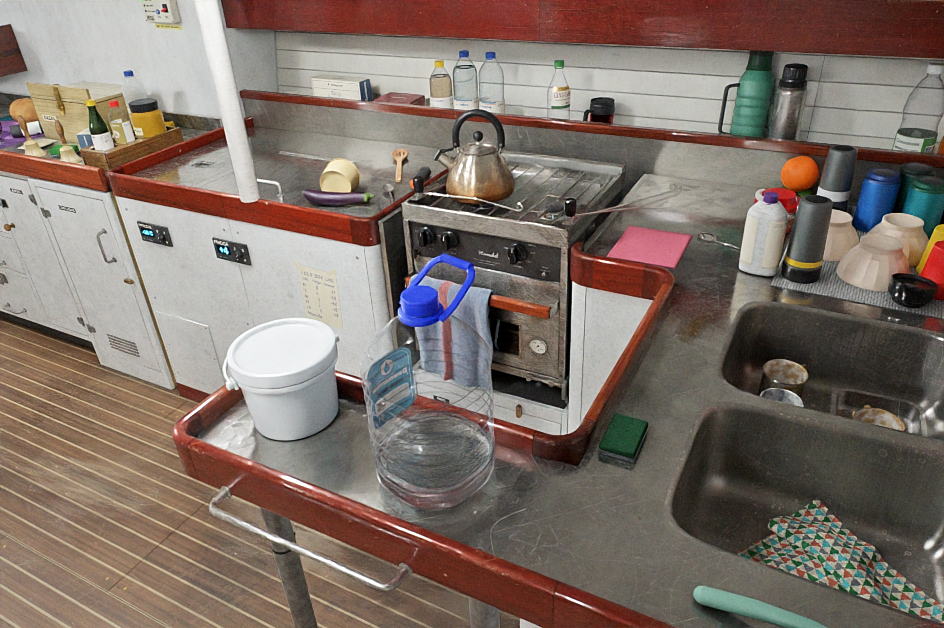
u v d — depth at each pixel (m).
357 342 2.213
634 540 0.998
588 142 2.297
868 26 1.788
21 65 3.307
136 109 2.613
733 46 1.957
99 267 2.747
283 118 2.874
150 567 2.153
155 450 2.619
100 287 2.816
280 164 2.516
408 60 2.755
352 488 1.114
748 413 1.240
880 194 1.748
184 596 2.056
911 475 1.150
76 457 2.607
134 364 2.989
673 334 1.447
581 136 2.298
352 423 1.252
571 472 1.121
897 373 1.473
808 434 1.206
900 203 1.805
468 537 1.018
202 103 2.891
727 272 1.663
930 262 1.500
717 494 1.299
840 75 2.092
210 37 1.863
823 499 1.243
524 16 2.197
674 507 1.096
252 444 1.217
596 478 1.107
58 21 3.069
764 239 1.590
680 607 0.903
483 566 0.932
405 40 2.735
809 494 1.252
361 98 2.708
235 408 1.306
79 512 2.366
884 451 1.155
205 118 2.907
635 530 1.014
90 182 2.500
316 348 1.207
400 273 2.101
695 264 1.706
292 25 2.631
